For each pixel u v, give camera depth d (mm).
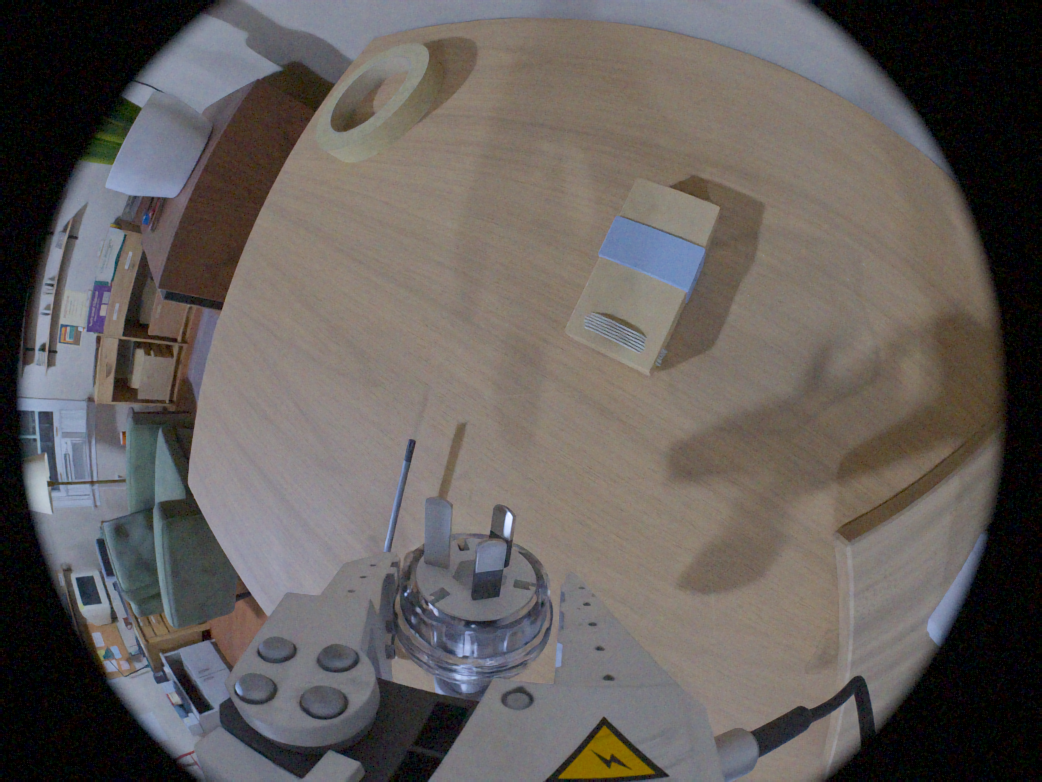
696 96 132
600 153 152
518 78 171
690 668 128
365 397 200
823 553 110
